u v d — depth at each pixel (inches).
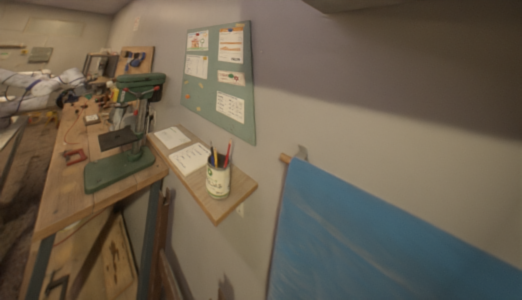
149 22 68.29
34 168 65.42
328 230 11.28
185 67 37.18
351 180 13.74
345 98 15.31
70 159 34.55
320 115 16.44
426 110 11.79
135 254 34.96
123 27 110.63
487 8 10.96
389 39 14.07
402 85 12.91
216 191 17.13
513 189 9.04
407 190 11.58
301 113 17.76
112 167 31.56
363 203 10.59
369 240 9.80
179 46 42.89
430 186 10.95
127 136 33.82
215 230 22.12
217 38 31.06
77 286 29.34
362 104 14.35
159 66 49.51
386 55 13.98
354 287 9.81
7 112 49.96
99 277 30.58
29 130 94.36
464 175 10.17
